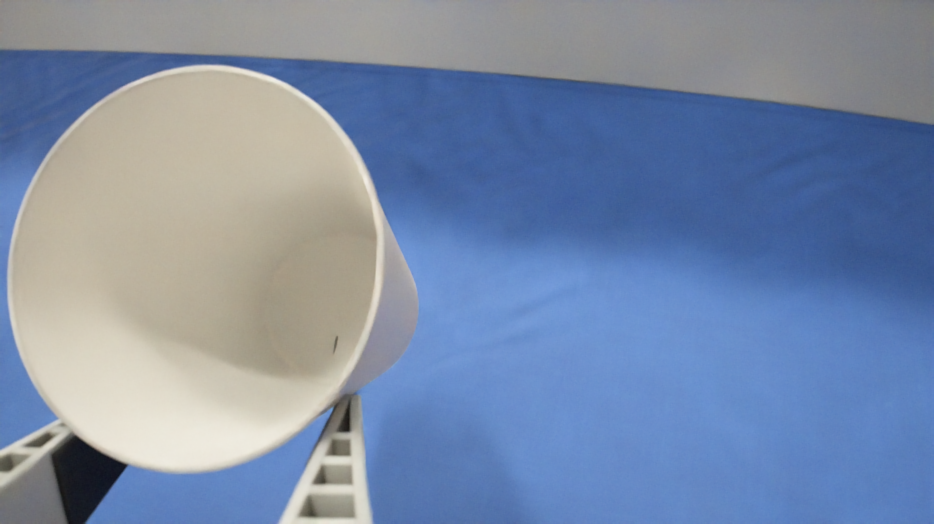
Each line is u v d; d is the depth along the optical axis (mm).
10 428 371
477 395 363
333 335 233
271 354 227
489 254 428
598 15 493
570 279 409
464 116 522
